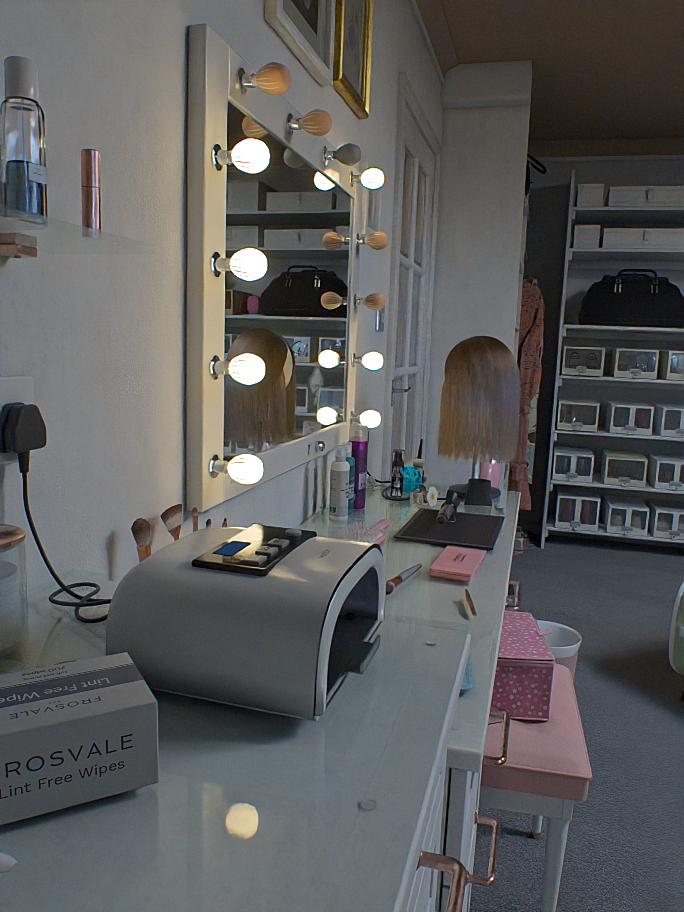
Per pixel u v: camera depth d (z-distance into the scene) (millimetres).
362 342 2055
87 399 818
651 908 1462
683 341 4090
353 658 584
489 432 1863
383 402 2402
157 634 524
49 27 700
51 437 761
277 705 499
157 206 929
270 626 502
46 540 766
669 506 4098
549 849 1284
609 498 4256
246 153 980
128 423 905
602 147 4044
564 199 4170
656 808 1797
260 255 1011
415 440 3135
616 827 1721
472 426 1866
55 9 706
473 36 2732
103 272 827
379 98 2022
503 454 1875
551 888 1292
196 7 979
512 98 2986
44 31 694
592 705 2327
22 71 566
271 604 511
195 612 520
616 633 2938
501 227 3162
